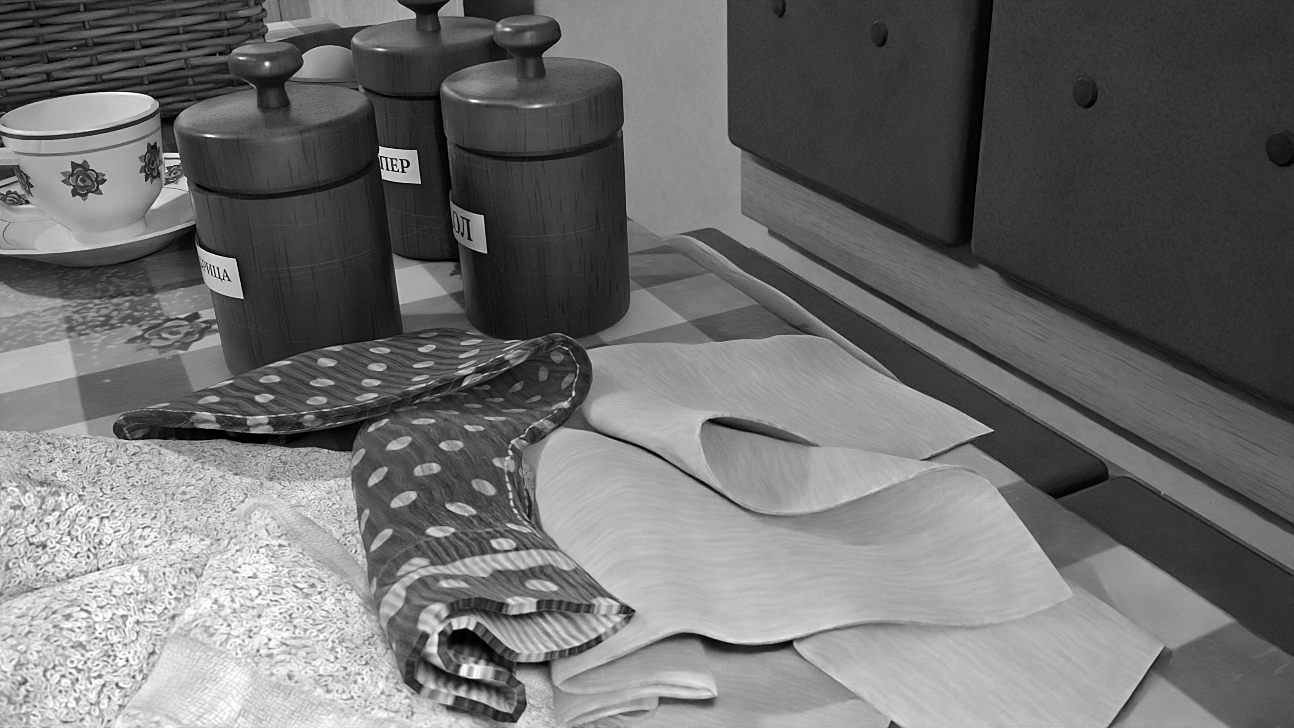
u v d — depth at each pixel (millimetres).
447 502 268
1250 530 862
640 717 233
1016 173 891
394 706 215
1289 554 837
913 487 290
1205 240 755
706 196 1475
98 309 444
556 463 293
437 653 212
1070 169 842
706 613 245
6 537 257
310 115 356
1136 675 251
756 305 427
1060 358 941
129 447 313
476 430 303
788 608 251
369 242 374
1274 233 711
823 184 1123
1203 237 756
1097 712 242
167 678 216
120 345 415
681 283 447
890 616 251
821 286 1291
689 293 439
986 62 924
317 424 310
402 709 214
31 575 260
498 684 220
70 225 482
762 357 374
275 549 253
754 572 261
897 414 353
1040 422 996
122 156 469
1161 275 793
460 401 338
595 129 378
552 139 372
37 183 467
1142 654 255
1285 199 699
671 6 1442
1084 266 852
